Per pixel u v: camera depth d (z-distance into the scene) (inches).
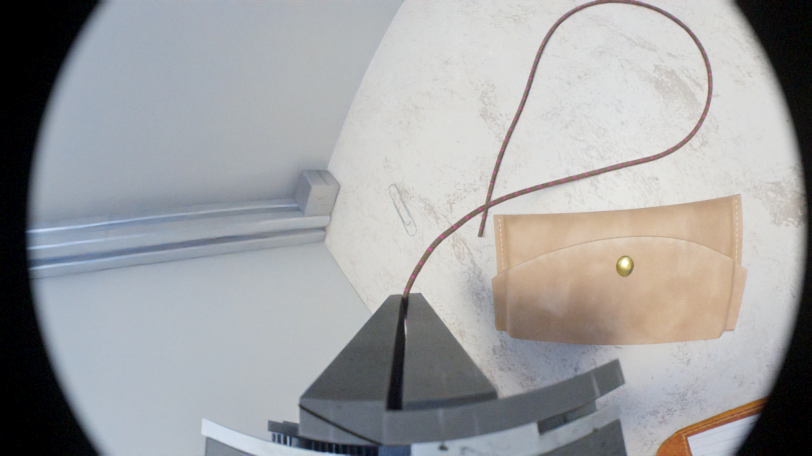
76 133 2.47
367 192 10.28
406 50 8.33
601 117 4.65
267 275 9.70
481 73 6.59
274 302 8.93
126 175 4.89
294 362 7.48
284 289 9.64
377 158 9.75
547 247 5.41
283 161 10.31
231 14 4.61
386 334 3.30
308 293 10.10
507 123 6.33
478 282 7.37
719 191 2.63
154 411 3.01
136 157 4.97
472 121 7.01
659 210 3.72
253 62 6.57
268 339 7.62
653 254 3.58
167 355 4.66
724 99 2.06
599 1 3.54
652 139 3.83
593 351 5.11
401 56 8.51
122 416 2.18
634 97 3.92
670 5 2.22
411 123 8.50
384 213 9.72
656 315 3.47
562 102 5.25
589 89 4.69
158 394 3.49
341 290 11.08
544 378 6.02
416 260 8.88
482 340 7.38
